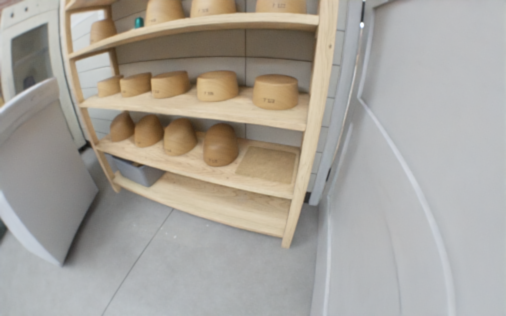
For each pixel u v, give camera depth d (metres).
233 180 0.714
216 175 0.736
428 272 0.141
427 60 0.223
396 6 0.305
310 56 0.692
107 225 0.881
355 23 0.563
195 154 0.854
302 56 0.700
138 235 0.866
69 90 1.228
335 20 0.343
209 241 0.887
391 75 0.375
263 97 0.572
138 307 0.544
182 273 0.726
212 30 0.727
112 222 0.906
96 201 1.019
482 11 0.057
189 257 0.801
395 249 0.237
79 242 0.733
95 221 0.885
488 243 0.067
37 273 0.416
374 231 0.356
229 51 0.764
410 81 0.287
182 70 0.794
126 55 0.894
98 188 1.124
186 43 0.786
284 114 0.555
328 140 0.855
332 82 0.722
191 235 0.909
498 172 0.078
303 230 0.955
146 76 0.767
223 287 0.689
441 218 0.164
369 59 0.538
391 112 0.372
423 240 0.176
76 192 0.799
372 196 0.414
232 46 0.749
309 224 0.987
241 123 0.948
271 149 0.895
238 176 0.735
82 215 0.817
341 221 0.622
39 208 0.482
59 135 0.686
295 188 0.633
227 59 0.787
